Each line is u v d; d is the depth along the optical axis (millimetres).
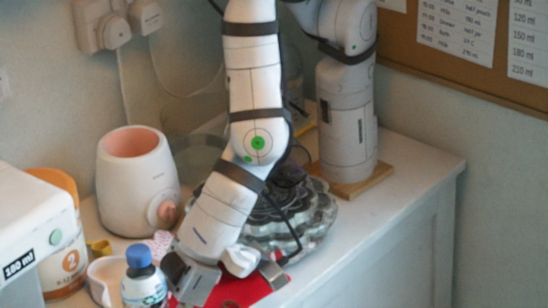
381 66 2162
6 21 1820
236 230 1609
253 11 1524
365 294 2024
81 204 2043
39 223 1491
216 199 1586
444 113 2116
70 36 1930
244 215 1604
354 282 1981
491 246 2195
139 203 1908
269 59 1545
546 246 2107
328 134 1983
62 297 1836
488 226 2176
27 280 1667
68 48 1936
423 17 2024
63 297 1837
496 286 2236
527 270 2165
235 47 1539
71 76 1962
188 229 1604
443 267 2198
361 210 1984
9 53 1846
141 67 2082
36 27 1870
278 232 1835
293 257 1832
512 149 2053
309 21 1873
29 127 1931
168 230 1969
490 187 2128
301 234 1829
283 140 1555
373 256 1984
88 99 2010
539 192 2059
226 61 1559
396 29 2078
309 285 1837
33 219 1485
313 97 2318
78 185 2063
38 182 1542
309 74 2295
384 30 2097
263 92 1545
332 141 1985
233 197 1582
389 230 1970
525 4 1877
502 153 2072
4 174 1561
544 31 1878
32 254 1496
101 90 2026
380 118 2226
